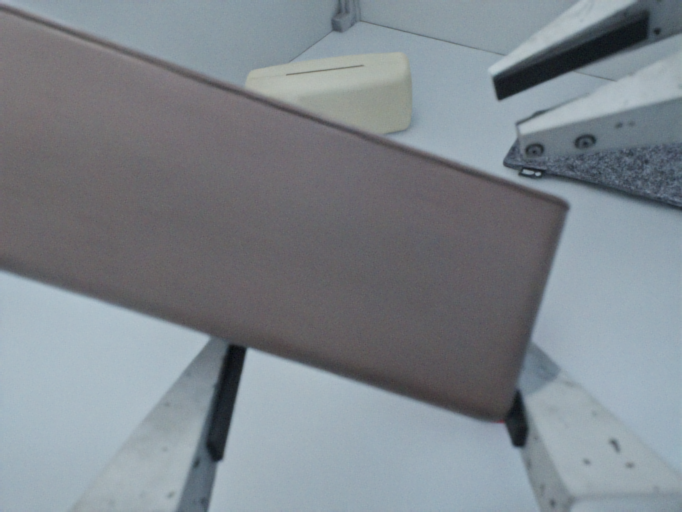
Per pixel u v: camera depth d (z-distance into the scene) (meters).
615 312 0.317
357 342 0.074
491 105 0.479
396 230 0.075
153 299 0.072
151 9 0.432
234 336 0.074
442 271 0.075
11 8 0.073
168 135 0.073
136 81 0.073
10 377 0.354
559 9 0.463
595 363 0.297
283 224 0.074
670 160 0.361
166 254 0.073
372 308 0.074
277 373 0.324
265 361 0.331
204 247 0.073
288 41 0.579
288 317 0.073
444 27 0.560
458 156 0.437
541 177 0.392
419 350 0.075
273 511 0.270
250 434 0.300
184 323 0.074
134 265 0.072
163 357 0.345
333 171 0.075
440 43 0.570
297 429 0.297
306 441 0.292
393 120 0.455
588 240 0.357
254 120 0.074
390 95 0.433
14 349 0.370
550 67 0.103
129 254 0.072
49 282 0.073
